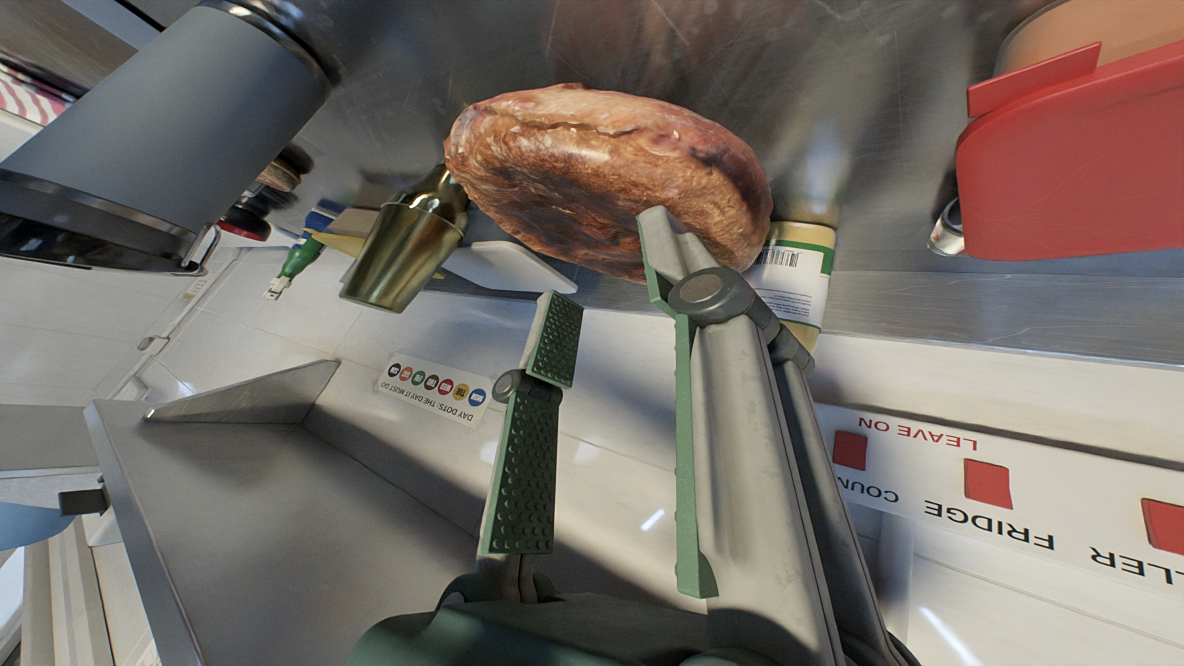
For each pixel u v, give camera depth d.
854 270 0.371
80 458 0.682
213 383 1.004
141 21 0.258
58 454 0.677
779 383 0.094
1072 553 0.219
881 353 0.341
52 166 0.177
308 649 0.231
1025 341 0.286
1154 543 0.205
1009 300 0.303
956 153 0.135
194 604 0.244
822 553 0.067
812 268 0.289
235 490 0.403
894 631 0.241
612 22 0.182
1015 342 0.289
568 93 0.154
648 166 0.144
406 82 0.260
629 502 0.375
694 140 0.146
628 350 0.465
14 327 1.348
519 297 0.582
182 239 0.221
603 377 0.462
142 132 0.194
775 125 0.220
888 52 0.165
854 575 0.063
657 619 0.074
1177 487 0.214
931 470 0.264
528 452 0.123
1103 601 0.225
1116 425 0.257
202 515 0.343
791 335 0.097
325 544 0.345
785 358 0.097
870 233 0.304
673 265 0.100
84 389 1.512
